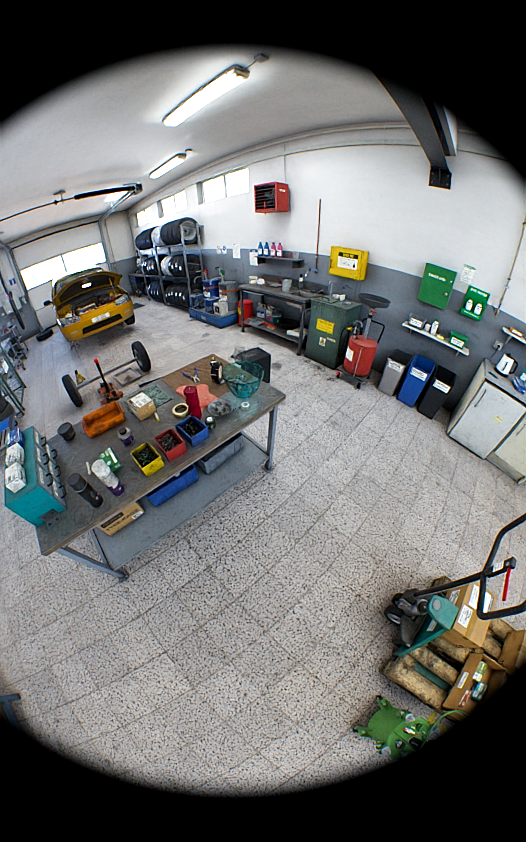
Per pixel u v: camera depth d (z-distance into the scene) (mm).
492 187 694
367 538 1467
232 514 1726
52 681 702
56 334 5659
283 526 1624
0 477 1988
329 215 2250
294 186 2272
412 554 1301
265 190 2512
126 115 968
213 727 634
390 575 1232
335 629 1045
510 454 1455
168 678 870
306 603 1202
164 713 688
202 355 3583
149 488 1022
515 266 973
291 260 2928
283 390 2810
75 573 1344
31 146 843
